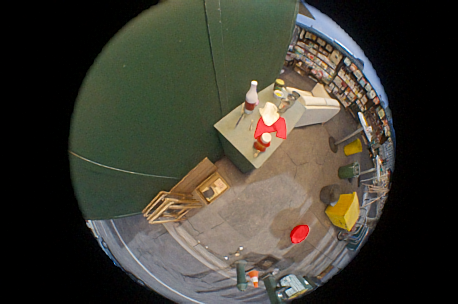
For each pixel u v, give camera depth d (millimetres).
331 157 1540
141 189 537
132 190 447
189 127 563
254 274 771
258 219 1307
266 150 671
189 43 189
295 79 2283
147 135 355
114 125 180
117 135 212
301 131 1730
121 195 355
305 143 1653
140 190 532
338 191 1068
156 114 328
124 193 379
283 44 423
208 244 1169
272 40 352
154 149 447
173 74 257
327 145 1626
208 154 1120
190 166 982
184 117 473
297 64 2195
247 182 1493
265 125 716
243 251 1113
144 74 172
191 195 1374
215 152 1246
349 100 1759
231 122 740
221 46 268
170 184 903
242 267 844
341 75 1351
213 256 1078
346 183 1305
